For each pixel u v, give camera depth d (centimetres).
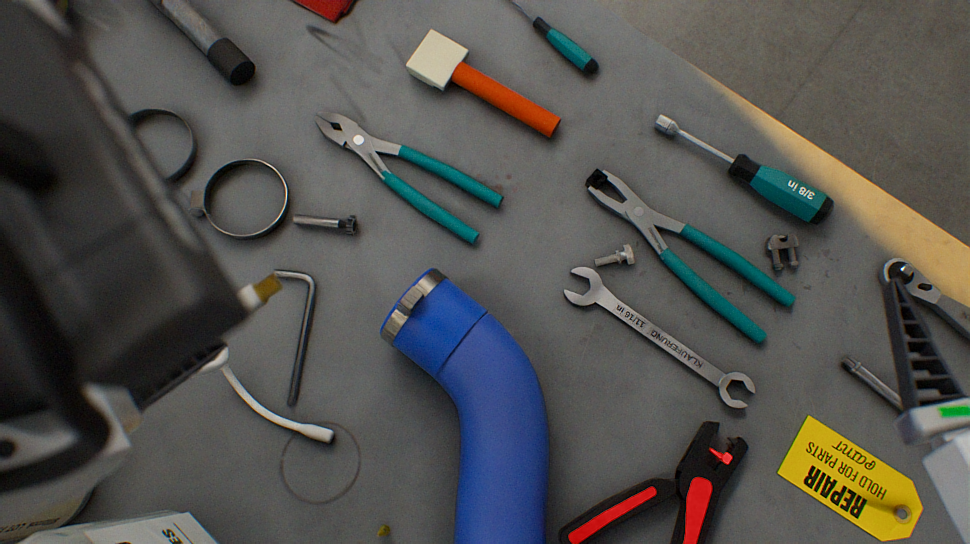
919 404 32.4
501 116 73.1
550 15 76.0
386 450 64.8
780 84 175.1
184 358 16.0
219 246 69.4
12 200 14.5
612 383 66.5
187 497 63.7
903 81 175.6
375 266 69.0
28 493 23.0
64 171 14.6
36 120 14.9
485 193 69.5
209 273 15.3
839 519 63.9
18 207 14.5
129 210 14.4
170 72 73.8
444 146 72.2
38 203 14.5
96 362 13.8
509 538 56.3
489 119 73.0
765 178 69.1
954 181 169.4
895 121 173.0
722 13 179.7
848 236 70.3
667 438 65.4
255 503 63.6
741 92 174.5
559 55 74.8
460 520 58.1
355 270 68.9
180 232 15.2
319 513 63.5
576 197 71.0
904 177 169.5
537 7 76.2
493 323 61.9
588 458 64.9
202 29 72.0
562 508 63.8
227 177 71.1
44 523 58.7
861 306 68.6
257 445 64.9
